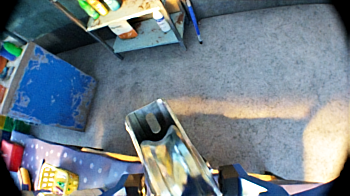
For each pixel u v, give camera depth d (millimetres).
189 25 1596
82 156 532
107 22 1249
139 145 121
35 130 2013
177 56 1509
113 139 1443
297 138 920
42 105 1239
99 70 1887
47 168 583
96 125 1586
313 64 1027
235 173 92
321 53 1027
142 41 1535
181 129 124
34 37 2110
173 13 1516
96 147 1485
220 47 1367
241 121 1089
